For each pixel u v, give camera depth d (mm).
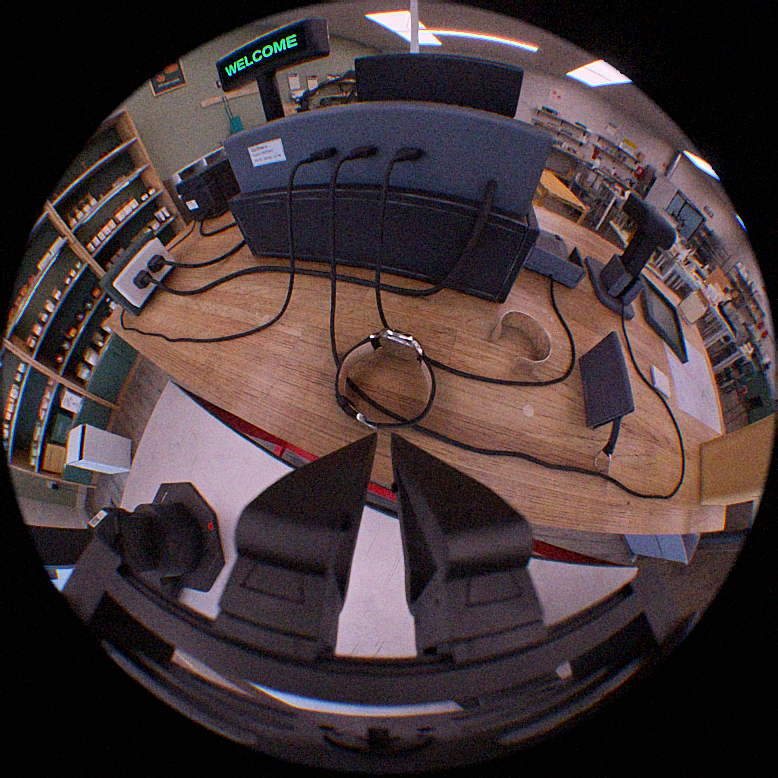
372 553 263
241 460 313
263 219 212
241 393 198
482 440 178
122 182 462
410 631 210
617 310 234
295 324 228
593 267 264
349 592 239
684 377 194
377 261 160
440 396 194
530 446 174
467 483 57
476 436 179
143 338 239
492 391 194
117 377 1084
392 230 193
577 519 144
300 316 232
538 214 349
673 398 182
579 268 216
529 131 79
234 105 880
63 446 556
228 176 330
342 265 263
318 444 179
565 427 178
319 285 250
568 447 171
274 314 235
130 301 232
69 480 552
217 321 237
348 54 1157
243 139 122
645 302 244
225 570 238
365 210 179
